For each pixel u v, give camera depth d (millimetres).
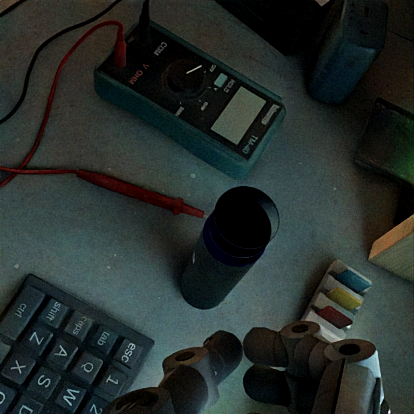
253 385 200
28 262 375
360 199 448
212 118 414
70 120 428
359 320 403
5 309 354
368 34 416
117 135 430
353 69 435
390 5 555
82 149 419
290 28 467
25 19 461
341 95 468
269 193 434
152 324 373
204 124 411
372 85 504
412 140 443
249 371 204
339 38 414
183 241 403
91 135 426
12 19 459
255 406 363
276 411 364
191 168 430
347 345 164
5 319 348
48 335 349
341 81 452
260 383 199
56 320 354
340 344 166
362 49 413
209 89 425
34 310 355
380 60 519
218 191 426
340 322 373
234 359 197
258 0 473
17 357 340
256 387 199
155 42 435
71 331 353
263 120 423
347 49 416
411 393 387
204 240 280
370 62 426
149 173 421
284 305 397
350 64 429
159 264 392
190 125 407
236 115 419
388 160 429
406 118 451
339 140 470
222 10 508
